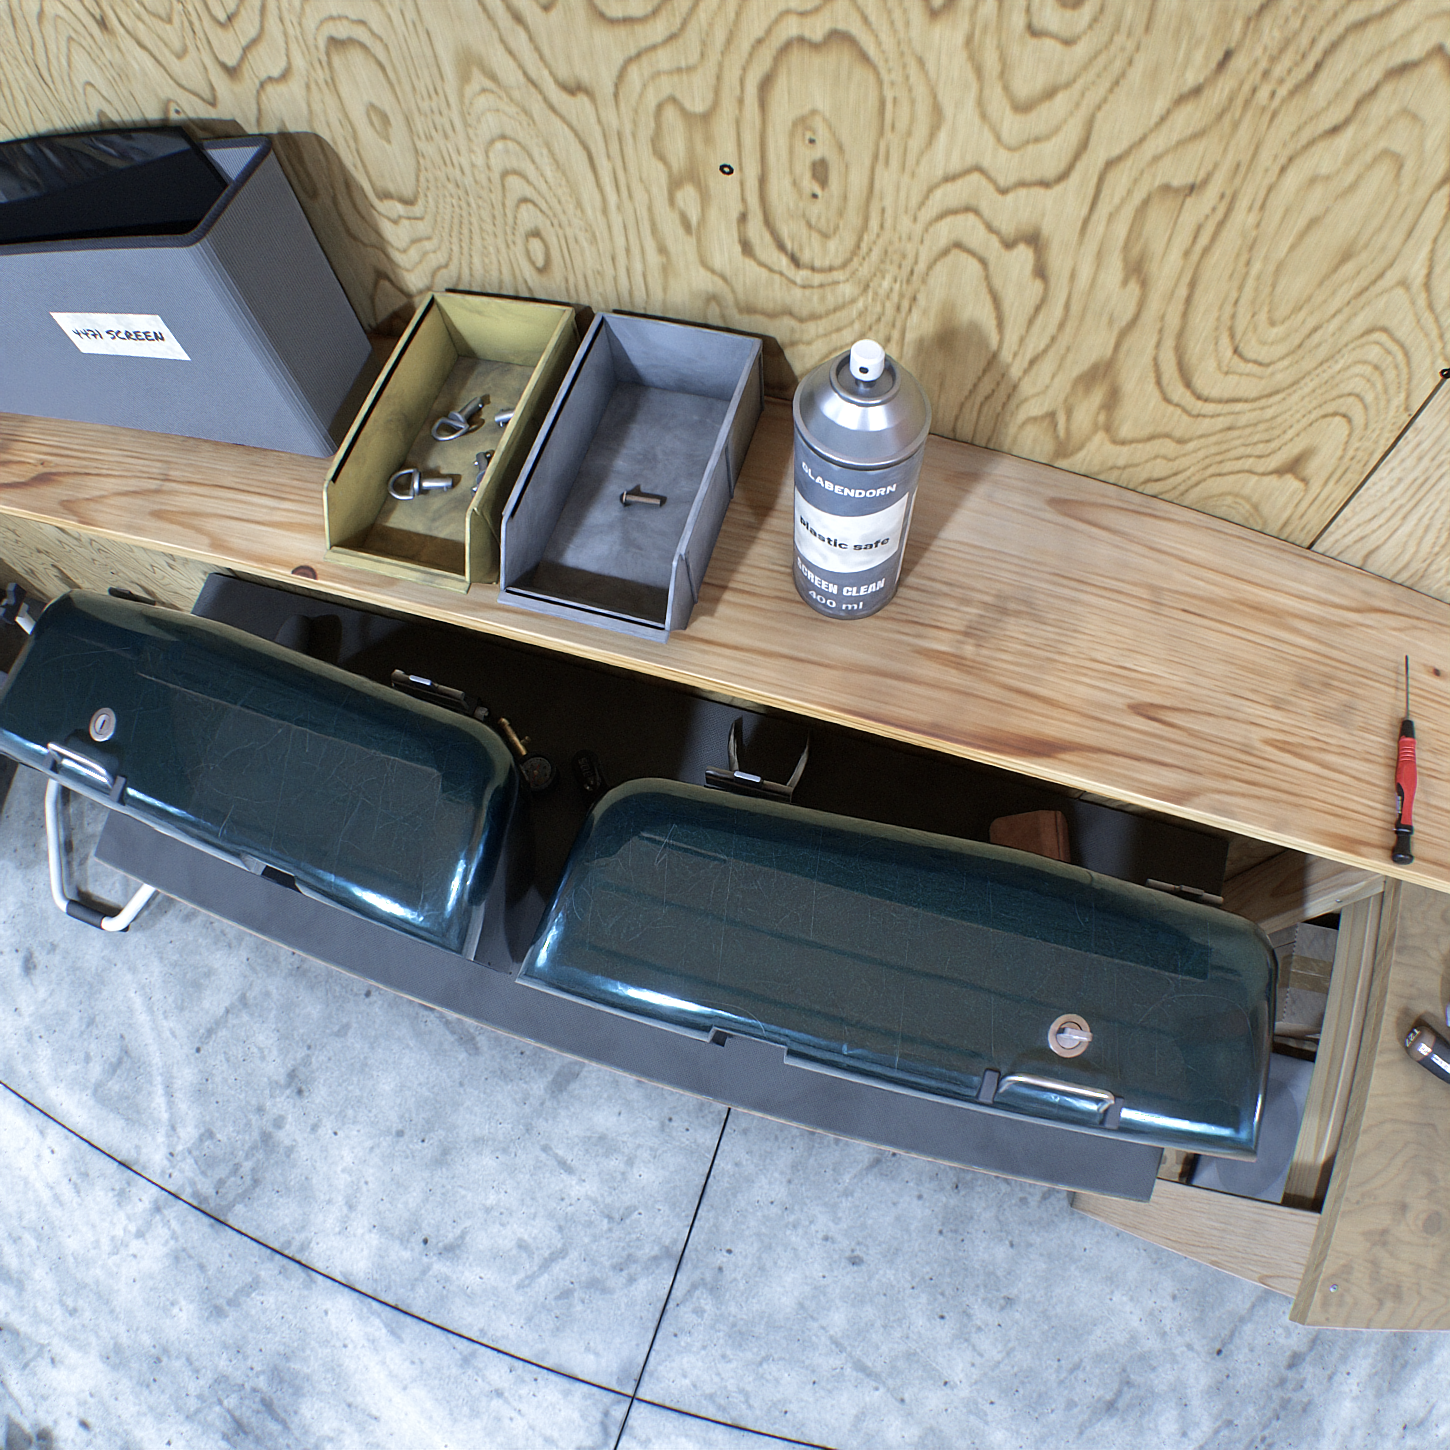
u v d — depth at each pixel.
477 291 0.640
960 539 0.623
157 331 0.552
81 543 1.493
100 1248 1.585
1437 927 0.786
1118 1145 1.071
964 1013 0.788
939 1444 1.407
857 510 0.490
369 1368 1.506
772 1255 1.550
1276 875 1.151
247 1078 1.695
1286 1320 1.409
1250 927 0.801
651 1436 1.448
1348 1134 0.754
